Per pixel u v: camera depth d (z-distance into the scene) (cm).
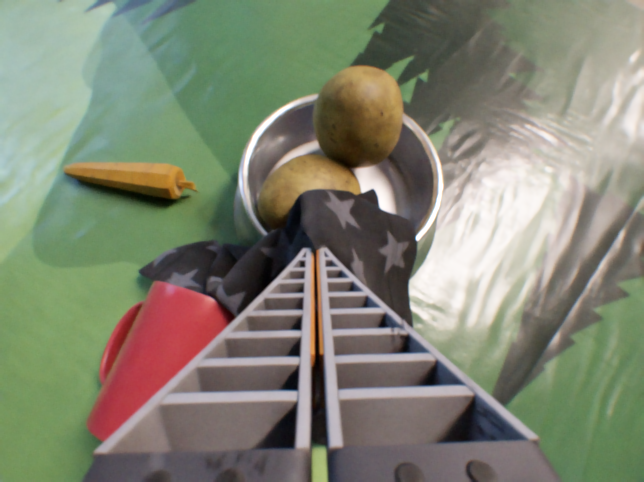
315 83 38.3
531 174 35.4
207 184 33.6
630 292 31.5
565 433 27.3
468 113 37.7
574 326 30.3
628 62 41.3
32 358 27.8
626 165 36.2
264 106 37.0
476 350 29.3
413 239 25.1
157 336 21.0
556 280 31.6
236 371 8.4
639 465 26.7
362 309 10.9
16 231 31.3
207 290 23.0
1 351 27.8
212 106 36.8
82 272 30.3
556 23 43.1
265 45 39.9
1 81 36.9
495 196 34.4
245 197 26.0
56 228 31.6
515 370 28.8
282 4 42.3
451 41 41.3
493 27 42.4
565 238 33.1
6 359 27.7
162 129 35.6
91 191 32.9
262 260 23.0
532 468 5.6
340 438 6.3
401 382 8.7
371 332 9.6
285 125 30.3
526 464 5.7
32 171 33.4
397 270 24.4
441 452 5.9
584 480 26.3
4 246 30.8
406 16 42.4
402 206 32.4
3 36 39.1
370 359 8.5
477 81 39.3
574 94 39.2
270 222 24.7
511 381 28.5
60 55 38.4
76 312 29.1
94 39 39.4
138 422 6.7
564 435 27.3
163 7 41.5
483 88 39.0
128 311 27.7
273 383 8.6
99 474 5.6
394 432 7.7
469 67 40.0
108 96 36.7
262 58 39.3
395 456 5.9
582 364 29.2
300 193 23.6
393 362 8.4
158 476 5.5
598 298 31.2
